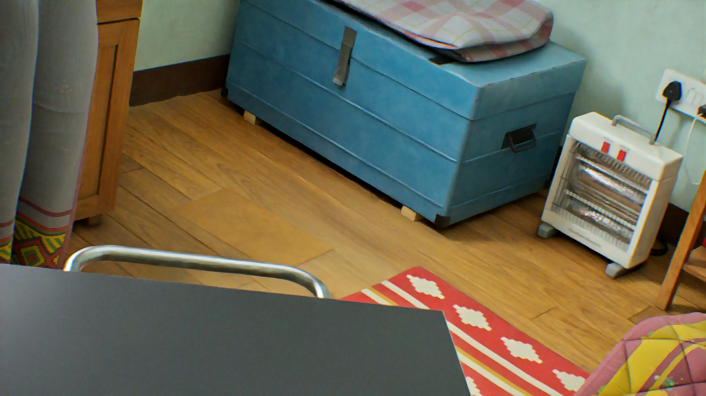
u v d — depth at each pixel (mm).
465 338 2994
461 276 3263
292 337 1392
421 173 3403
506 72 3334
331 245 3267
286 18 3609
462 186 3374
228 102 3933
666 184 3335
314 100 3613
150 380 1272
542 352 3003
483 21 3406
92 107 2891
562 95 3560
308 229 3318
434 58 3310
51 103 2329
